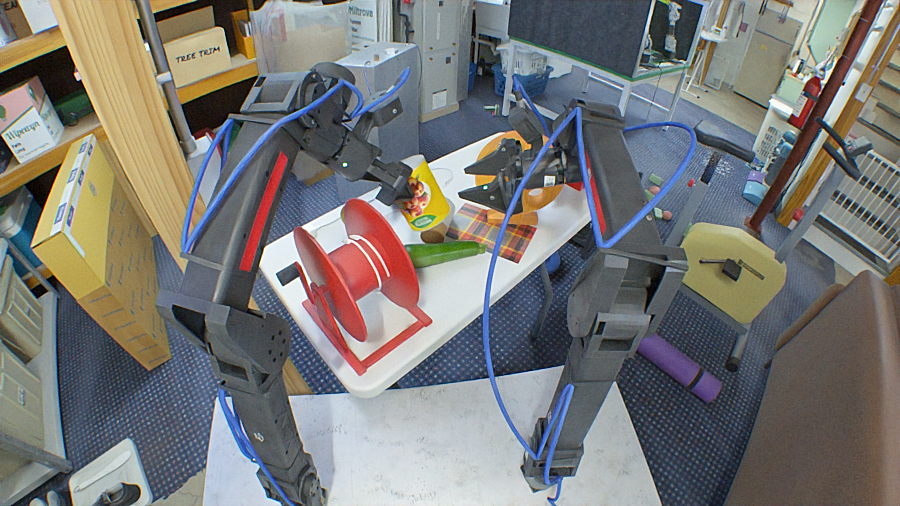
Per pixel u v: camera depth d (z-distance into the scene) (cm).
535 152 50.9
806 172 191.5
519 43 247.6
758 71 438.2
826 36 236.4
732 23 401.5
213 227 27.0
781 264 118.4
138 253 142.9
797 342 108.1
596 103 42.6
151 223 177.0
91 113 138.7
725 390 130.7
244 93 283.9
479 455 57.3
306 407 61.2
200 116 263.8
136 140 35.9
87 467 86.5
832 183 89.5
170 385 120.5
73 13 22.2
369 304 68.9
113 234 117.1
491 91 342.9
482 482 53.9
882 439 43.1
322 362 137.1
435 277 74.4
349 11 232.2
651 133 306.0
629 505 50.2
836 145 165.8
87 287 88.2
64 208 81.0
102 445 96.0
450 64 267.4
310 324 64.8
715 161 124.3
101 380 115.0
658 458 112.5
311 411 60.7
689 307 163.7
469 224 86.0
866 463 42.5
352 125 168.6
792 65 428.8
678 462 110.6
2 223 107.5
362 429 59.4
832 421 61.1
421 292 71.6
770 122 274.1
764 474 75.4
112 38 27.0
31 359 106.3
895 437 42.4
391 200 47.1
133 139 35.5
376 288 60.9
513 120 46.0
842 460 49.5
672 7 212.5
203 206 49.0
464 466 55.8
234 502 46.8
